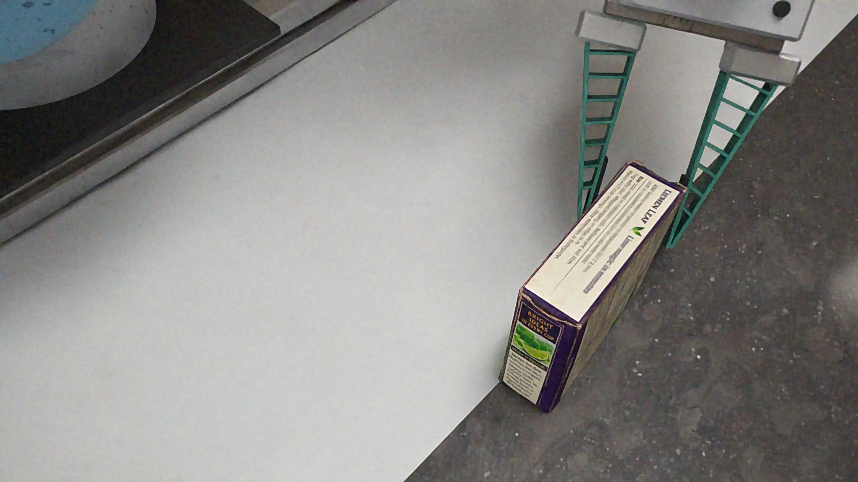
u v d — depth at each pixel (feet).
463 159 1.398
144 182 1.330
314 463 1.060
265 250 1.261
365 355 1.159
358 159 1.385
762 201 1.364
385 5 1.626
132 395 1.105
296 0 1.426
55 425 1.074
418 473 1.051
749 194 1.372
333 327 1.184
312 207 1.317
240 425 1.087
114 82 1.251
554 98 1.502
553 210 1.340
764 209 1.354
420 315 1.204
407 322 1.196
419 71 1.527
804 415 1.130
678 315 1.218
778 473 1.078
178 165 1.356
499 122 1.457
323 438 1.082
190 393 1.111
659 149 1.437
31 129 1.183
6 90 1.176
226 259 1.247
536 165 1.398
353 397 1.119
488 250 1.283
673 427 1.109
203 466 1.051
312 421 1.095
